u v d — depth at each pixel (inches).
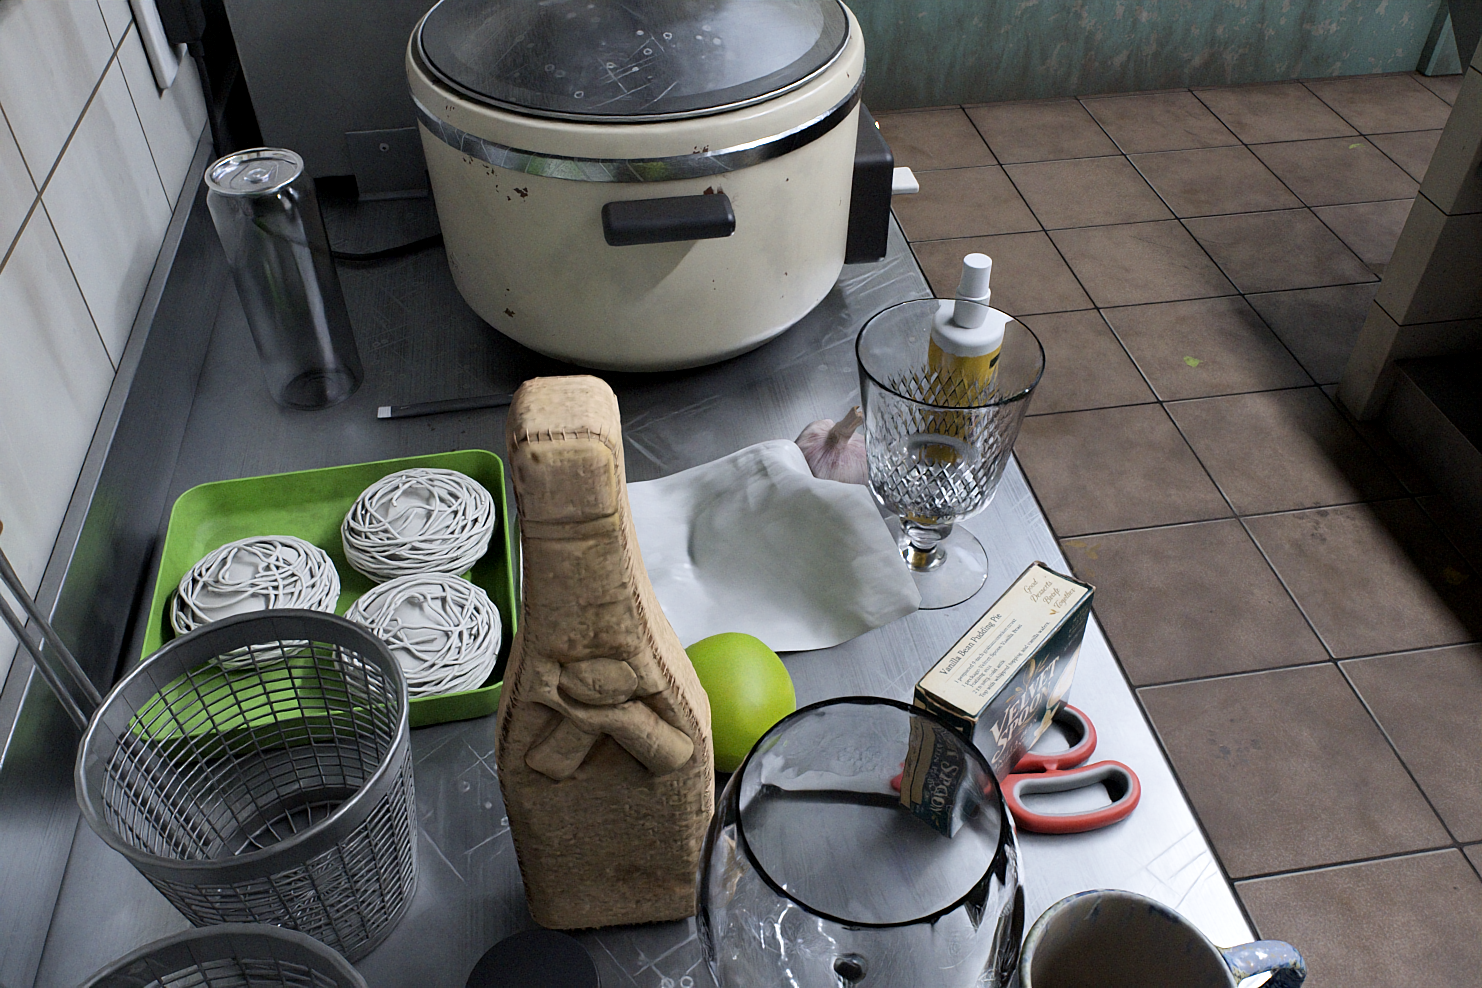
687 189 29.54
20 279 25.49
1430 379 78.56
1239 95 121.52
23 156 26.29
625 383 34.82
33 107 27.07
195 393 34.52
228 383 34.86
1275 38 120.83
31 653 18.65
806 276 33.55
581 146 28.62
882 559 26.93
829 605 27.61
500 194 30.40
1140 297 94.91
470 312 37.49
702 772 19.32
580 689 17.28
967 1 113.28
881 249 36.44
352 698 26.43
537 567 15.87
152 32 34.61
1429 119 117.51
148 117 34.66
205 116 40.33
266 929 17.22
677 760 18.57
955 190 107.45
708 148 28.97
